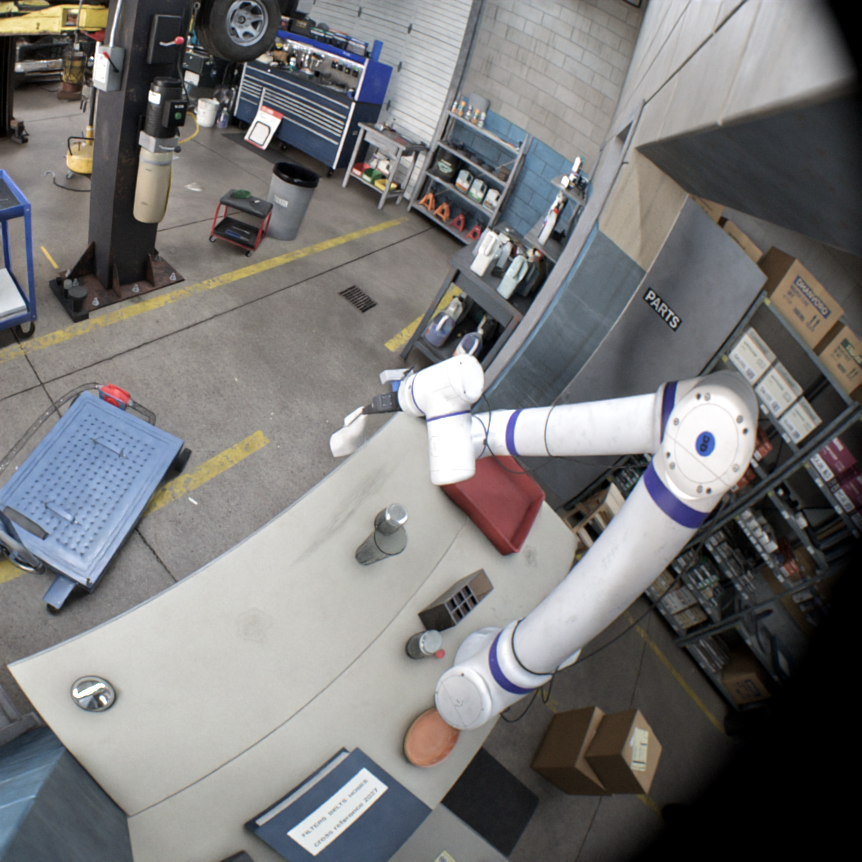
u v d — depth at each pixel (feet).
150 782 1.325
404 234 14.544
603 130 8.731
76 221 11.548
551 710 2.706
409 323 10.466
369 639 2.199
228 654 2.124
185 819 1.108
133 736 1.591
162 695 1.853
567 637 0.914
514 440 2.115
